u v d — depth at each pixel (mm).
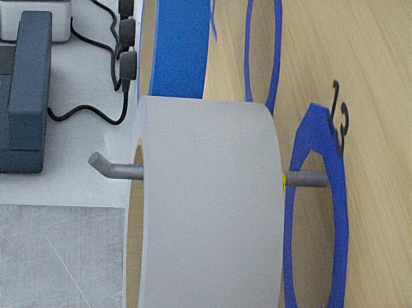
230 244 347
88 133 1345
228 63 655
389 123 309
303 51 434
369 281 325
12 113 1198
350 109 355
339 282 362
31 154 1238
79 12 1608
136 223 437
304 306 418
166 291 345
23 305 1048
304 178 385
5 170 1249
